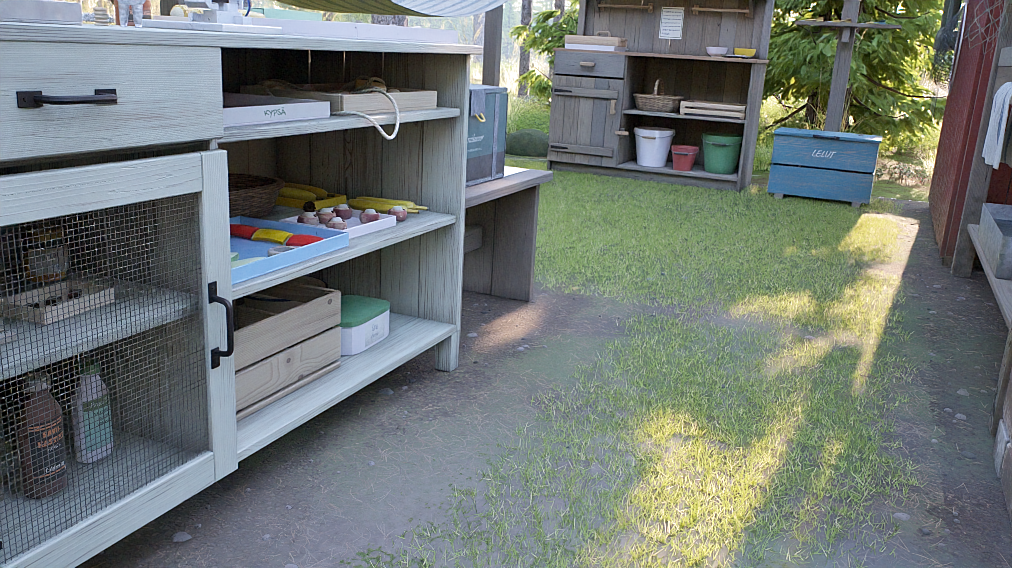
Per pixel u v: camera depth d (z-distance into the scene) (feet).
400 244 7.201
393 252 7.247
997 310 10.037
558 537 4.878
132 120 3.684
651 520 5.113
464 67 6.606
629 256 11.595
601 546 4.814
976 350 8.567
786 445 6.202
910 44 20.911
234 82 6.877
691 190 17.431
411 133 6.920
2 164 3.289
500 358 7.604
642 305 9.430
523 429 6.222
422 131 6.881
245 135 4.505
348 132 7.153
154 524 4.782
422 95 6.349
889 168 21.344
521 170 9.110
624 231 13.006
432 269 7.133
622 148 18.601
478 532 4.875
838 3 22.057
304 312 5.617
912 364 8.044
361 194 7.242
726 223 14.192
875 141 16.207
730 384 7.184
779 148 16.958
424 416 6.349
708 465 5.822
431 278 7.157
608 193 16.643
